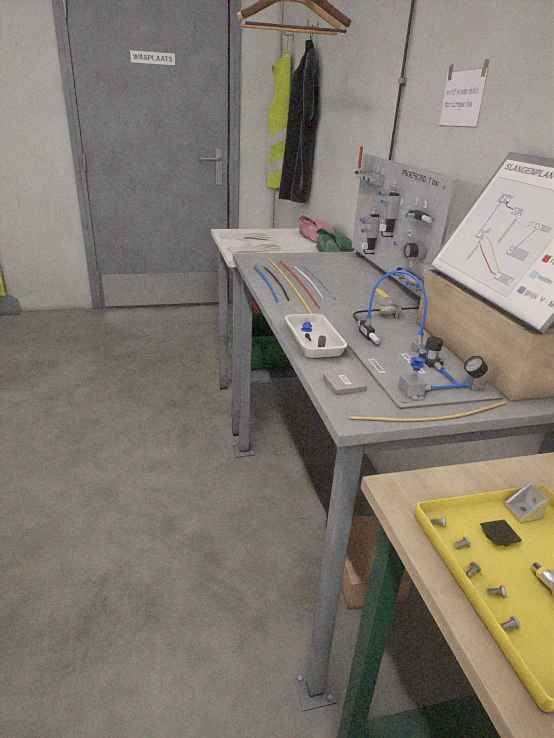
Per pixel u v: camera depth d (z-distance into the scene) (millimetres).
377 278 1726
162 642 1484
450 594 620
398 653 1491
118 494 2017
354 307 1470
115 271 3595
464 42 1419
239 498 2031
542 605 609
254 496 2046
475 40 1373
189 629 1525
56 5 2819
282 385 2848
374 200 1755
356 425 934
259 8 1886
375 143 2003
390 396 1025
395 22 1783
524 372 1009
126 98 3109
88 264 3528
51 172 3215
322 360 1160
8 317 3482
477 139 1395
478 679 533
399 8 1750
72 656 1434
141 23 2949
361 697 1008
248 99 3282
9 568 1684
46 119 3073
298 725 1306
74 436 2336
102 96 3075
